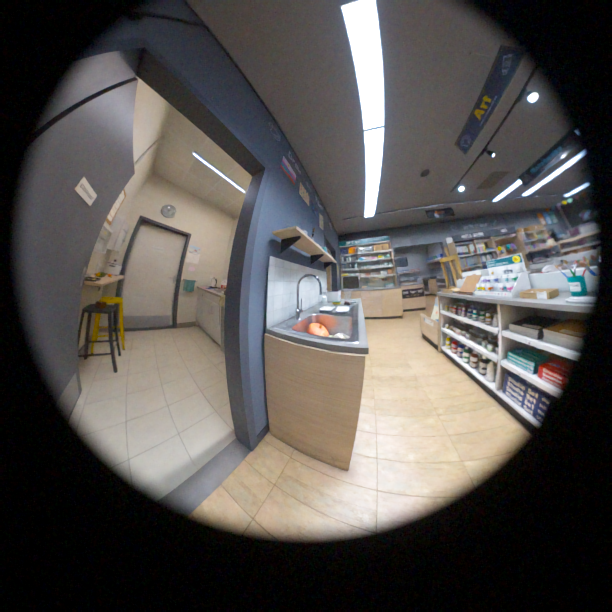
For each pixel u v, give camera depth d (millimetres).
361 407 484
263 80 568
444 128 669
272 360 489
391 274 3010
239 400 323
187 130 830
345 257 3977
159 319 1187
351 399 281
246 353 440
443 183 1475
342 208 2789
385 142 1136
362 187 2050
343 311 934
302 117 969
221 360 989
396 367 845
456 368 453
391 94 588
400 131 937
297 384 393
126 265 861
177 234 1777
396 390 550
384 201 2373
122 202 621
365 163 1522
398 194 2079
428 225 3000
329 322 849
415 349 1040
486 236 1646
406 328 1739
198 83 229
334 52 351
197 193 2006
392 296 2598
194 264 1972
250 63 405
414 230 3215
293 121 1013
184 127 780
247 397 339
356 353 366
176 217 1676
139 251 1094
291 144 1312
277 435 283
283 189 1028
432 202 2078
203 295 1759
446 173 1255
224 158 1389
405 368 780
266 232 761
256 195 701
